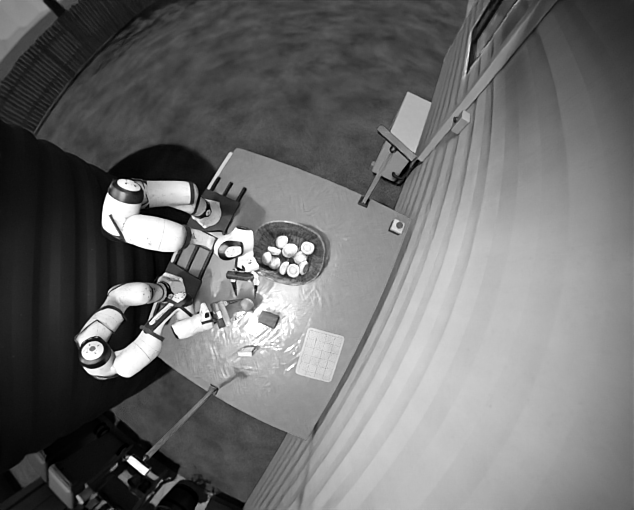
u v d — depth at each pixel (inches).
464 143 33.09
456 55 62.11
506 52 20.09
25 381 18.04
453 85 53.93
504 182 18.58
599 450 3.26
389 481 13.74
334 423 33.80
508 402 9.12
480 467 7.96
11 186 19.34
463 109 36.01
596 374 5.02
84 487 34.59
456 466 9.47
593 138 7.82
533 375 8.47
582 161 8.74
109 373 17.26
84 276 36.10
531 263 12.18
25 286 20.76
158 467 61.16
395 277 44.82
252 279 30.57
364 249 41.43
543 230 11.79
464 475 8.48
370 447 20.03
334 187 43.19
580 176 8.85
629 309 4.53
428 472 11.00
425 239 36.90
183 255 41.34
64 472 32.09
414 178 64.78
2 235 17.32
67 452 40.19
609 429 3.35
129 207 16.32
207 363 38.24
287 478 36.96
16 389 16.03
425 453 12.51
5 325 16.28
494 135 22.58
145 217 17.43
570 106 9.82
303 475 30.95
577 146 9.20
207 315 29.36
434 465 11.02
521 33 16.05
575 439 4.43
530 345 9.69
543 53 13.18
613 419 3.41
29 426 17.26
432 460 11.49
